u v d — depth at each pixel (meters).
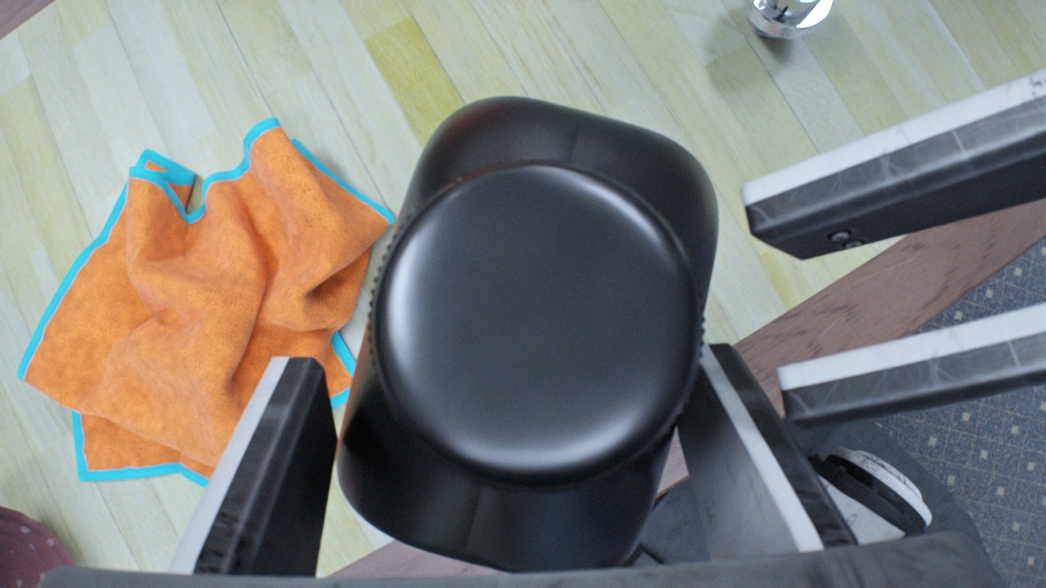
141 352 0.279
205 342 0.268
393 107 0.327
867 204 0.089
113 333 0.305
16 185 0.321
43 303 0.316
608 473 0.078
